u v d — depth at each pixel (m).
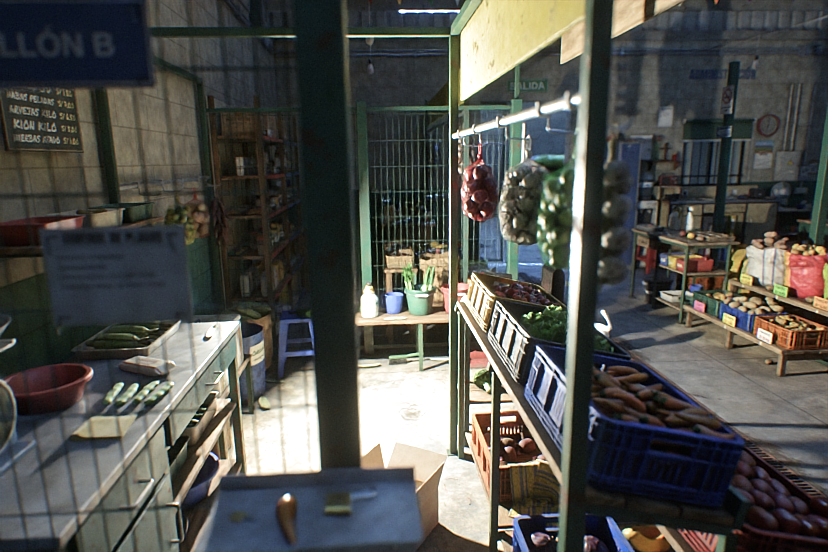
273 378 4.158
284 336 4.129
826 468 2.854
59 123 2.163
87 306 0.957
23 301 2.011
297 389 3.950
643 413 1.397
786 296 4.501
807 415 3.435
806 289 4.447
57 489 1.294
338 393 0.990
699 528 1.245
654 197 8.112
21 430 1.586
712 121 7.926
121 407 1.725
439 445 3.146
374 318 4.207
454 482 2.784
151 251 0.944
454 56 2.603
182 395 1.854
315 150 0.897
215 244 4.174
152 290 0.958
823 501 1.442
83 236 0.931
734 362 4.329
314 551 1.050
